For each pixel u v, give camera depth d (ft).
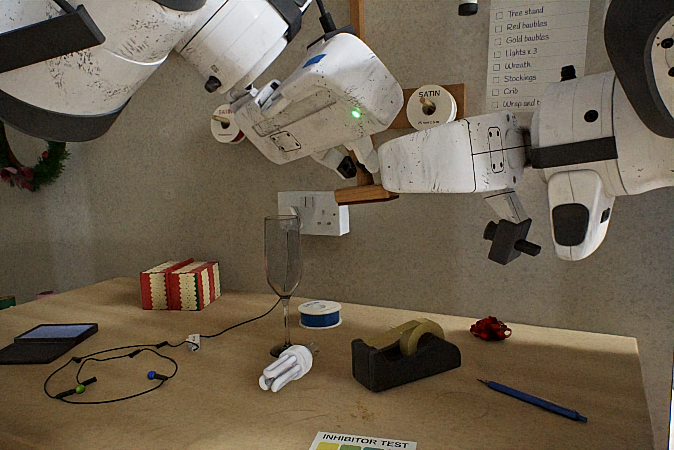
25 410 2.105
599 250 2.676
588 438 1.757
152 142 4.054
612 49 0.897
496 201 1.337
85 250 4.640
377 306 3.334
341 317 3.116
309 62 1.293
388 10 3.008
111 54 1.027
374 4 3.042
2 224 5.183
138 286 4.062
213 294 3.555
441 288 3.111
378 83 1.263
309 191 3.422
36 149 4.748
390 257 3.238
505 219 1.325
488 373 2.278
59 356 2.651
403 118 3.000
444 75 2.912
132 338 2.891
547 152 1.130
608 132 1.053
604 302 2.702
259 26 1.288
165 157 4.013
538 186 2.767
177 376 2.366
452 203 3.000
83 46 0.987
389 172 1.190
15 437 1.909
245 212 3.726
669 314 2.573
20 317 3.369
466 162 1.104
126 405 2.109
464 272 3.029
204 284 3.413
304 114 1.446
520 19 2.681
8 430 1.955
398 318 3.059
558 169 1.140
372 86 1.252
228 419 1.964
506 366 2.344
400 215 3.164
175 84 3.854
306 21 3.267
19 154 4.879
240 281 3.846
